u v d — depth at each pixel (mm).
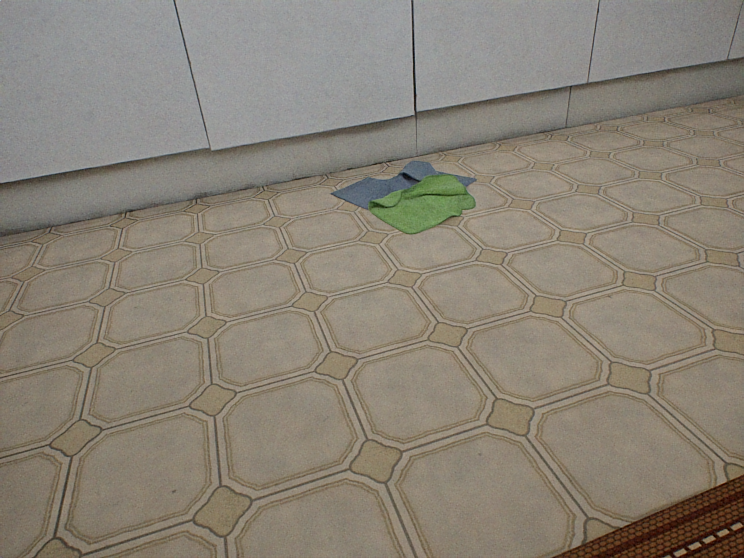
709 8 1348
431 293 812
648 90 1496
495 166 1265
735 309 714
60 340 788
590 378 625
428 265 887
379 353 699
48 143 1029
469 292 806
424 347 702
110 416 639
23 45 937
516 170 1230
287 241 1011
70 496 542
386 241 976
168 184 1206
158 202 1220
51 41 948
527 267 854
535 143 1387
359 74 1148
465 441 561
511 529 471
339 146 1290
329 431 589
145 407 648
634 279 798
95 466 574
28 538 504
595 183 1125
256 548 476
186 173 1206
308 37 1074
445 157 1351
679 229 920
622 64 1351
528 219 1004
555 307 754
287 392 649
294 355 711
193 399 653
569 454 535
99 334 793
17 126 998
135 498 534
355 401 626
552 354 668
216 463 564
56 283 945
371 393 635
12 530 513
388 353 697
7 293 928
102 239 1094
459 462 538
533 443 551
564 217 998
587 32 1274
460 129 1372
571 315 734
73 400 670
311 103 1143
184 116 1083
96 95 1014
